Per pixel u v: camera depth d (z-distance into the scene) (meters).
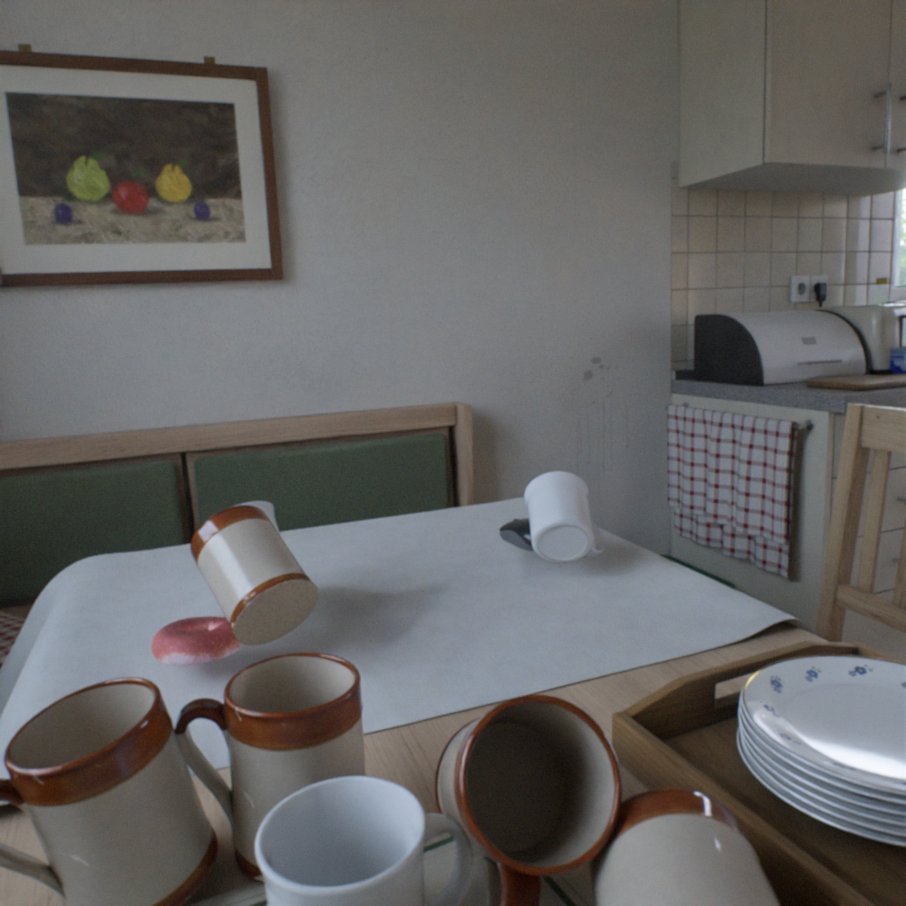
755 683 0.568
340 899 0.338
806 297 2.253
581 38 1.873
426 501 1.822
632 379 2.079
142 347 1.610
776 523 1.710
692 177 1.978
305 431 1.706
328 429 1.725
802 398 1.681
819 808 0.461
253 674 0.511
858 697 0.562
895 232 2.361
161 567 1.097
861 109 1.803
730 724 0.608
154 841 0.425
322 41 1.650
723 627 0.806
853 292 2.332
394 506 1.794
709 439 1.916
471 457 1.824
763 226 2.166
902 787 0.436
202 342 1.653
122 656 0.801
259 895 0.456
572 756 0.463
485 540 1.177
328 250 1.723
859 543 1.712
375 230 1.756
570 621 0.847
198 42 1.560
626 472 2.118
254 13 1.591
